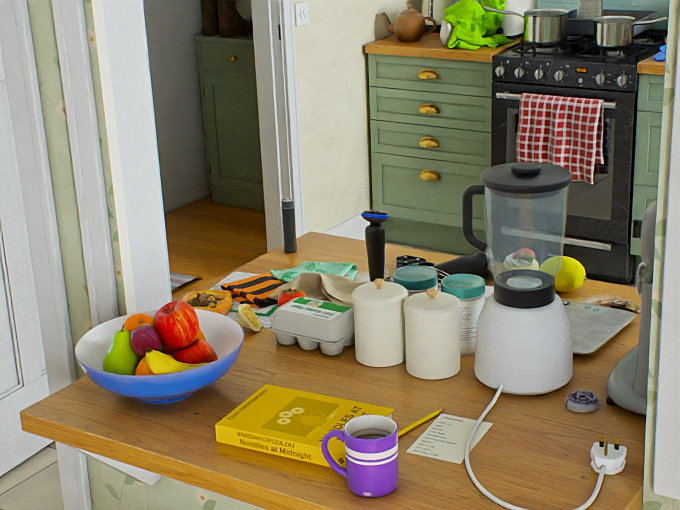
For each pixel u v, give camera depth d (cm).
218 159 617.5
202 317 224.4
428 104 520.0
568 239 498.3
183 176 624.3
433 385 213.4
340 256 277.1
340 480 184.5
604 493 178.4
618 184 481.5
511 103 496.0
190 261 549.2
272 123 493.3
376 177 546.9
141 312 224.9
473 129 512.1
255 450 194.2
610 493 178.3
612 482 181.1
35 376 381.8
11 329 370.7
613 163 479.9
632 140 476.7
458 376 216.3
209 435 199.6
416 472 185.8
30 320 376.3
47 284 237.6
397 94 527.3
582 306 239.2
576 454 189.1
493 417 201.4
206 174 639.4
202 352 209.4
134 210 227.2
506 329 204.9
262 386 215.8
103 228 224.0
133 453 197.7
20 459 381.1
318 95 506.5
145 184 228.5
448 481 183.0
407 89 525.2
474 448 192.0
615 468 183.3
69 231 231.6
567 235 501.4
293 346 231.4
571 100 474.5
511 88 493.9
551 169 203.2
